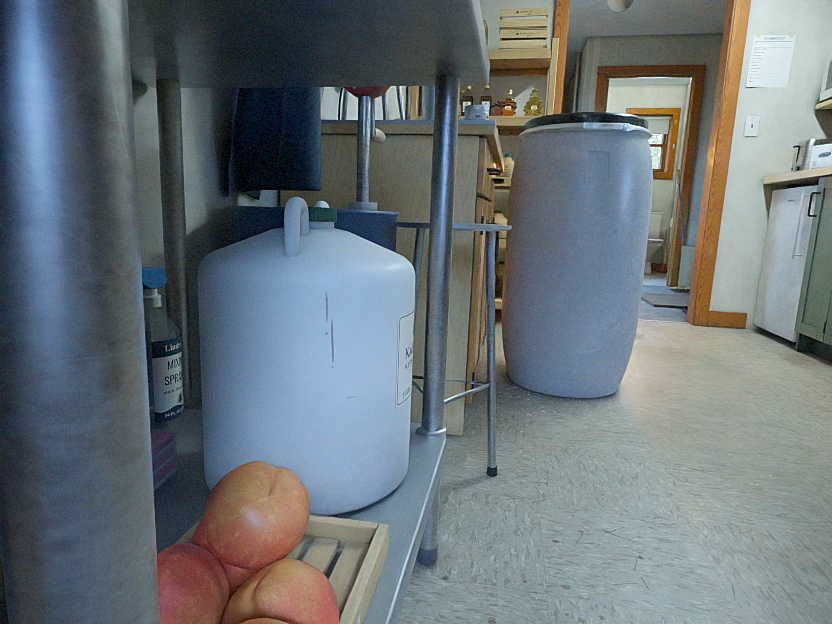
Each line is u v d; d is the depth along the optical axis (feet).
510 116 9.722
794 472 4.471
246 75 2.769
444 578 2.990
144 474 0.495
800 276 8.914
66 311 0.416
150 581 0.514
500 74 10.715
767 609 2.849
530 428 5.213
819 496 4.082
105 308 0.437
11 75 0.377
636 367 7.576
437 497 3.045
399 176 4.692
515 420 5.407
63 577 0.448
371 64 2.484
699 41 16.351
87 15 0.398
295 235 1.964
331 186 4.824
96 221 0.422
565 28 10.455
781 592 2.986
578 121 5.637
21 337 0.409
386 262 2.111
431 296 2.832
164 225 3.062
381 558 1.758
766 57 9.936
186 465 2.489
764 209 10.361
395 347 2.158
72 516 0.443
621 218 5.681
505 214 11.313
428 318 2.866
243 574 1.495
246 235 3.492
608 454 4.690
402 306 2.169
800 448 4.967
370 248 2.194
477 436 4.976
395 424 2.234
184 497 2.213
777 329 9.554
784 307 9.363
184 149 3.531
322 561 1.747
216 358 2.055
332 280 1.928
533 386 6.308
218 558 1.366
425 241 4.743
